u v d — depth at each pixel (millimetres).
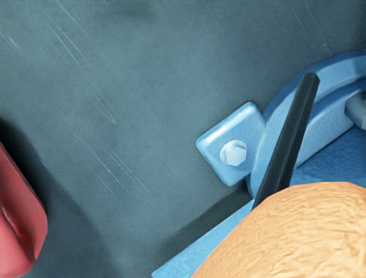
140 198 547
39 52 449
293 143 144
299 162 537
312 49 530
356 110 507
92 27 453
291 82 537
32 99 465
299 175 528
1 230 413
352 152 515
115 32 461
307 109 165
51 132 485
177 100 509
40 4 432
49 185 508
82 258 558
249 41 505
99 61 468
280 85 538
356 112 507
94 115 490
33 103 467
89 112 487
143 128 512
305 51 529
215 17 483
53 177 506
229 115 531
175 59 490
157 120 512
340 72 530
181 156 539
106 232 553
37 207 471
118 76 480
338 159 518
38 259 542
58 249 544
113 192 534
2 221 413
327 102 523
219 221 593
